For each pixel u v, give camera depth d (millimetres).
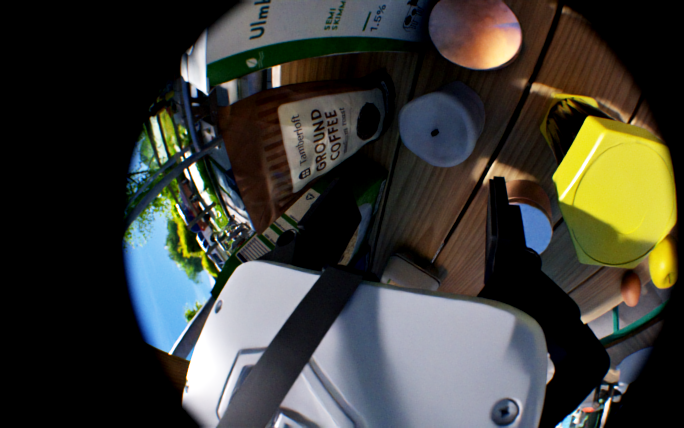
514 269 59
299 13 54
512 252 63
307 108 145
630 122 110
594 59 95
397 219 383
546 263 283
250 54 53
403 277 373
